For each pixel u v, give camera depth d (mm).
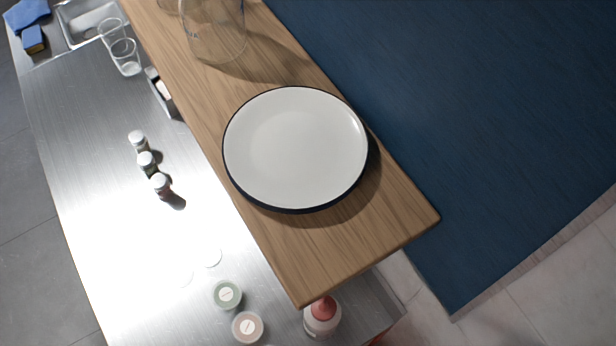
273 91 653
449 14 404
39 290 1878
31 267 1928
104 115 1207
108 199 1085
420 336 888
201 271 1003
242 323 920
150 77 1226
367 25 538
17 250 1966
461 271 614
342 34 603
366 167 626
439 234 624
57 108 1220
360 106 659
